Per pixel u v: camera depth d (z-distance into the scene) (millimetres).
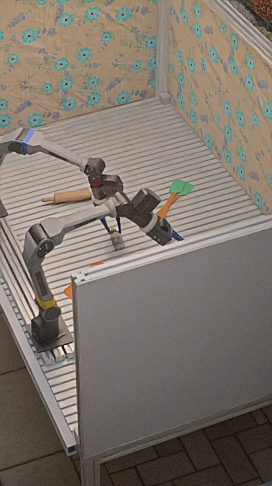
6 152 3586
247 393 3083
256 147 3711
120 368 2802
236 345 2929
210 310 2799
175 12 4108
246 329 2904
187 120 4261
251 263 2749
